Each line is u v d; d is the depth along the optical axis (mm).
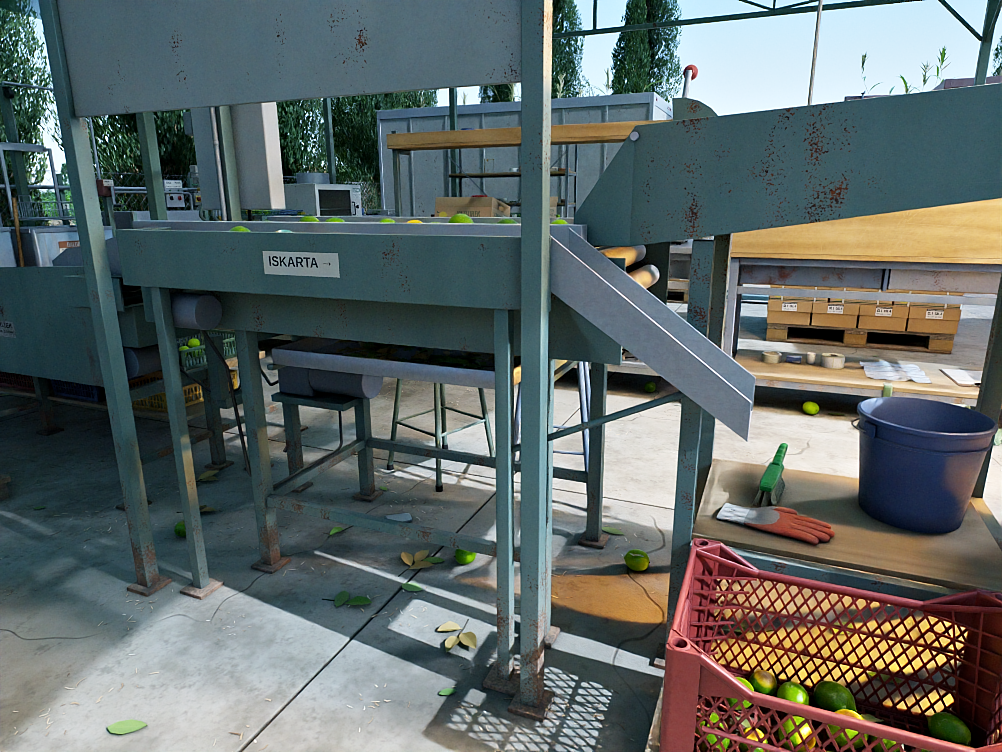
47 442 2918
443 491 2406
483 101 16848
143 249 1547
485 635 1608
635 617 1674
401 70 1153
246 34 1260
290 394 2297
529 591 1297
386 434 2997
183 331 2295
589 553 1978
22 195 5021
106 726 1334
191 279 1510
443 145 3568
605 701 1394
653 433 2992
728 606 1292
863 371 3278
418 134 3610
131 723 1336
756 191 1169
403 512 2245
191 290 1745
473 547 1606
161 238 1516
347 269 1333
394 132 3697
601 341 1330
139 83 1394
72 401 2937
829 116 1090
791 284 3144
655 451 2777
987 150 1003
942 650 1165
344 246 1322
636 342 1126
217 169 2293
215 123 2257
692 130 1196
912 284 2948
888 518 1432
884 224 2846
